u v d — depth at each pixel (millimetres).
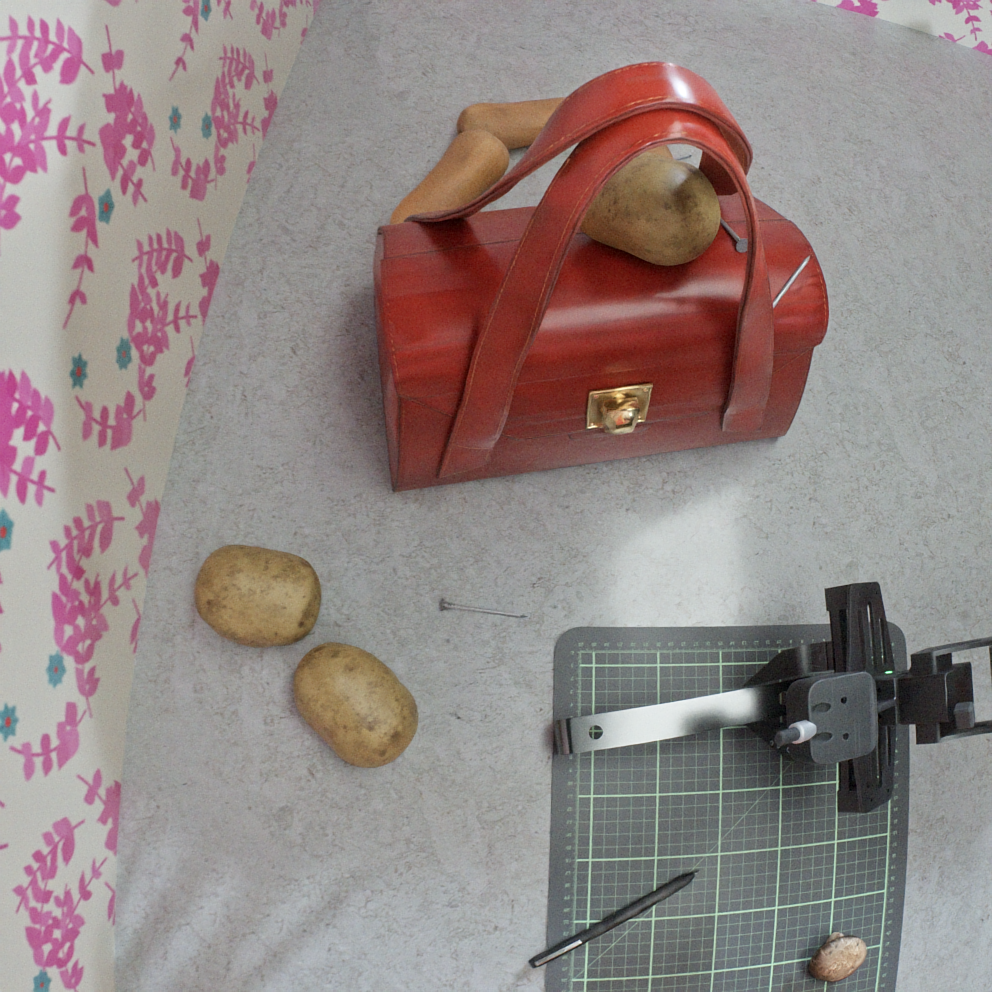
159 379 611
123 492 564
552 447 572
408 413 501
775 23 846
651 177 405
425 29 831
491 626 600
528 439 541
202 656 592
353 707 520
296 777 561
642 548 619
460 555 619
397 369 458
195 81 578
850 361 675
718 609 602
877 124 785
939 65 838
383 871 538
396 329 452
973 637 588
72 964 435
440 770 564
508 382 459
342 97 790
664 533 623
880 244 722
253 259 716
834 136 774
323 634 599
